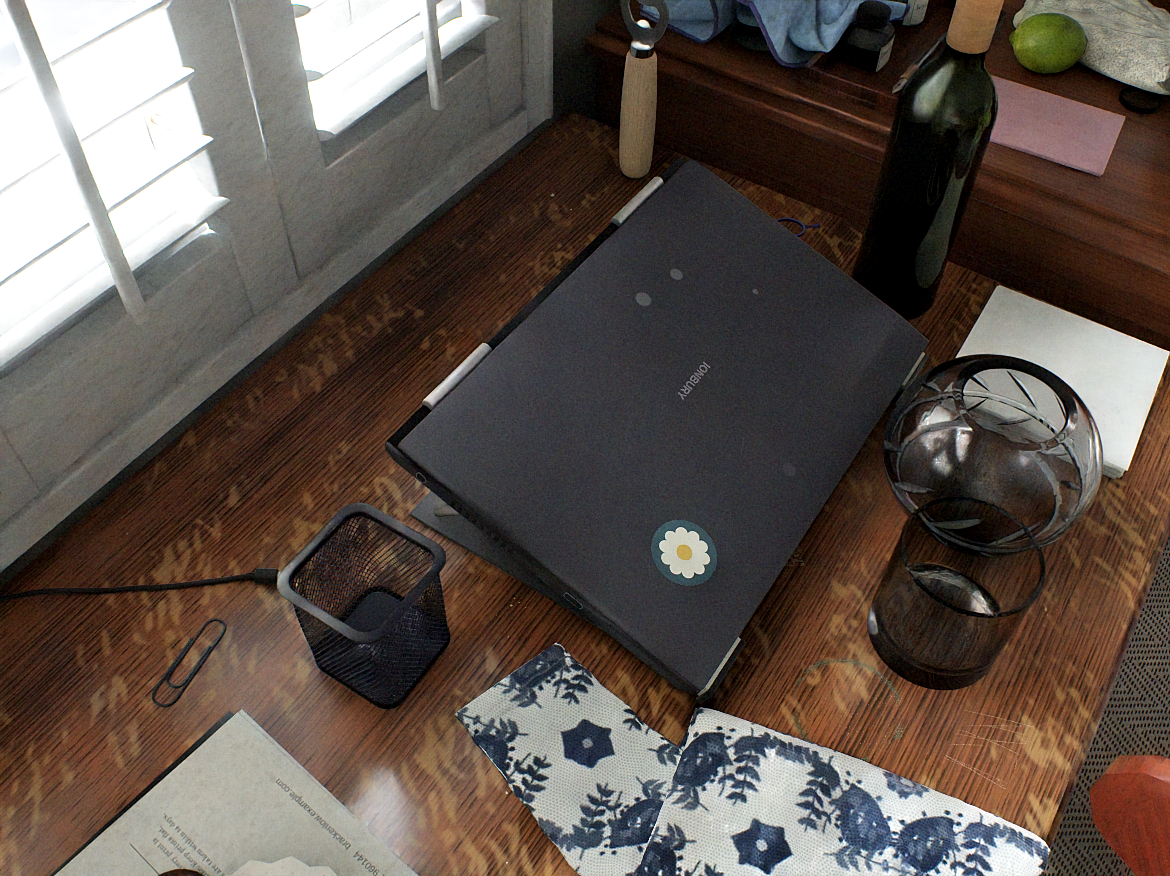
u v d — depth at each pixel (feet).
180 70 2.190
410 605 2.035
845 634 2.376
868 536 2.546
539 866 2.043
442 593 2.194
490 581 2.453
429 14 2.639
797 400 2.583
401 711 2.245
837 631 2.380
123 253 2.166
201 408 2.961
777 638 2.368
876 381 2.691
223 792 2.075
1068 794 2.173
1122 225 2.943
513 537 2.202
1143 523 2.579
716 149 3.629
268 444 2.703
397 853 2.054
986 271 3.350
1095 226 2.937
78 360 2.331
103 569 2.457
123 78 2.477
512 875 2.031
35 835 2.060
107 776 2.141
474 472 2.242
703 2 3.461
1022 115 3.208
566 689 2.274
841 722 2.241
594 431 2.375
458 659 2.325
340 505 2.584
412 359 2.899
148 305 2.437
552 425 2.351
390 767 2.166
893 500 2.616
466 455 2.255
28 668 2.292
